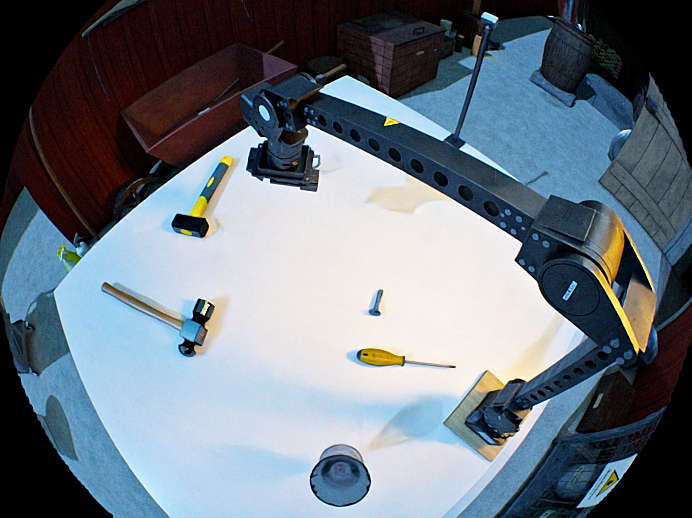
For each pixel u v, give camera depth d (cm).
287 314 74.1
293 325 72.9
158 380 64.5
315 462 58.1
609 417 102.9
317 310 74.7
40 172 101.6
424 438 60.8
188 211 87.8
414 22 206.0
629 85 325.9
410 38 187.0
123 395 61.4
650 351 115.4
